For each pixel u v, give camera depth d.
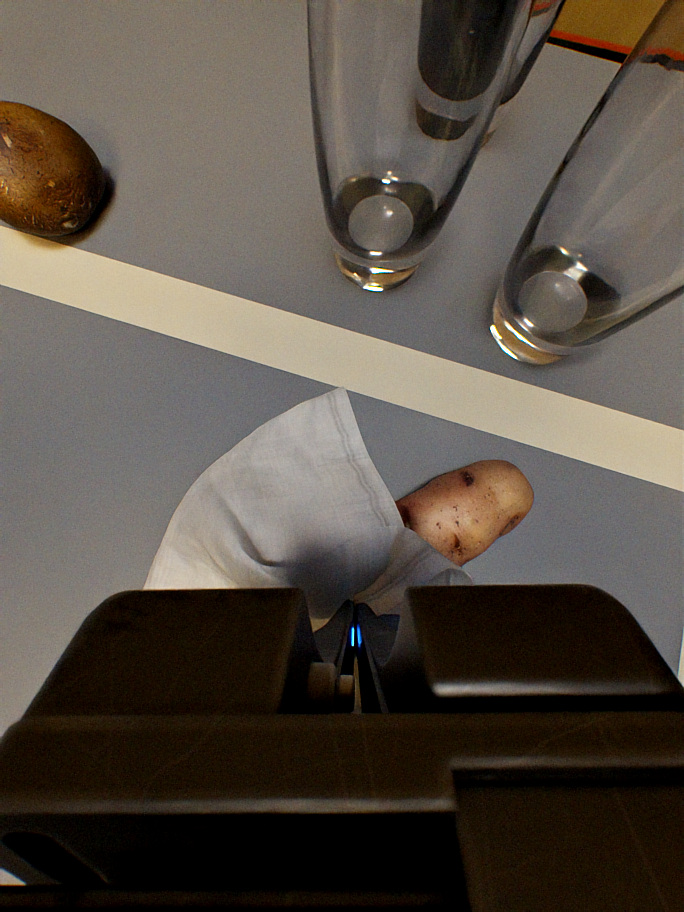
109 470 0.192
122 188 0.224
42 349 0.203
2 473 0.190
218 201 0.224
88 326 0.206
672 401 0.210
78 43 0.243
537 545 0.192
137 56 0.242
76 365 0.202
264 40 0.249
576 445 0.203
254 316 0.211
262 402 0.202
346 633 0.097
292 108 0.239
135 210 0.221
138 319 0.208
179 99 0.237
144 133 0.231
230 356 0.206
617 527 0.196
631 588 0.190
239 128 0.235
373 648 0.082
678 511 0.198
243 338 0.208
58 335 0.205
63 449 0.193
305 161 0.232
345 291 0.216
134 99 0.236
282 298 0.214
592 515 0.196
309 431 0.183
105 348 0.204
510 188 0.233
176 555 0.175
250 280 0.215
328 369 0.206
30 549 0.183
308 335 0.210
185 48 0.245
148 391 0.201
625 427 0.206
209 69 0.243
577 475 0.200
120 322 0.207
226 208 0.223
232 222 0.222
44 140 0.185
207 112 0.236
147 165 0.227
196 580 0.177
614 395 0.209
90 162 0.200
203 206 0.223
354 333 0.211
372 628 0.099
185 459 0.194
